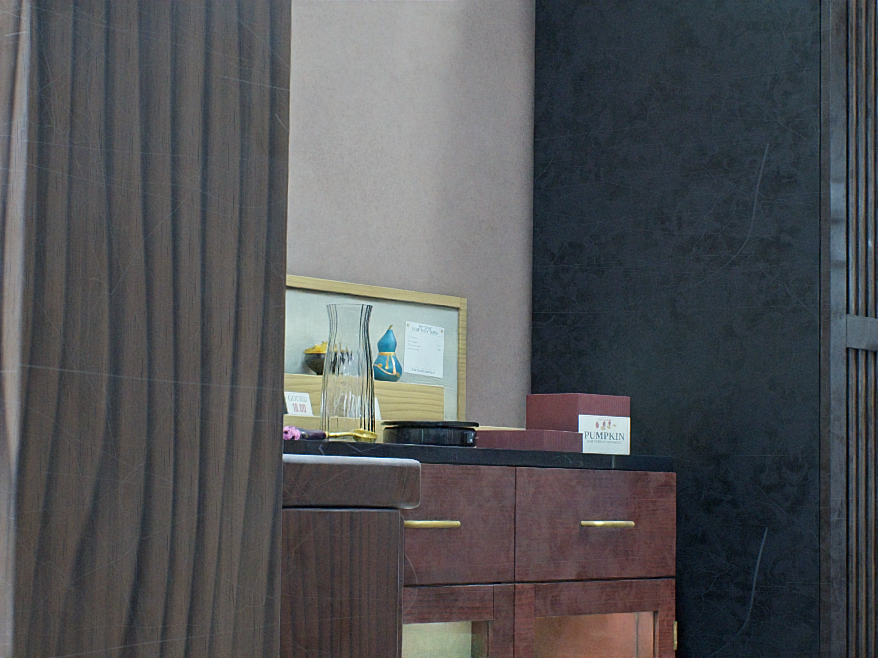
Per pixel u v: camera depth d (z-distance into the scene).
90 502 0.703
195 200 0.745
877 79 3.843
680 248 3.857
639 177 3.918
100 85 0.713
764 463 3.729
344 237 3.644
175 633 0.731
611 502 3.492
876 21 3.851
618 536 3.504
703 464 3.800
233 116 0.761
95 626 0.703
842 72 3.737
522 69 4.054
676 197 3.869
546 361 4.011
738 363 3.772
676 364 3.846
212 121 0.753
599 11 3.993
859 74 3.790
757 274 3.762
